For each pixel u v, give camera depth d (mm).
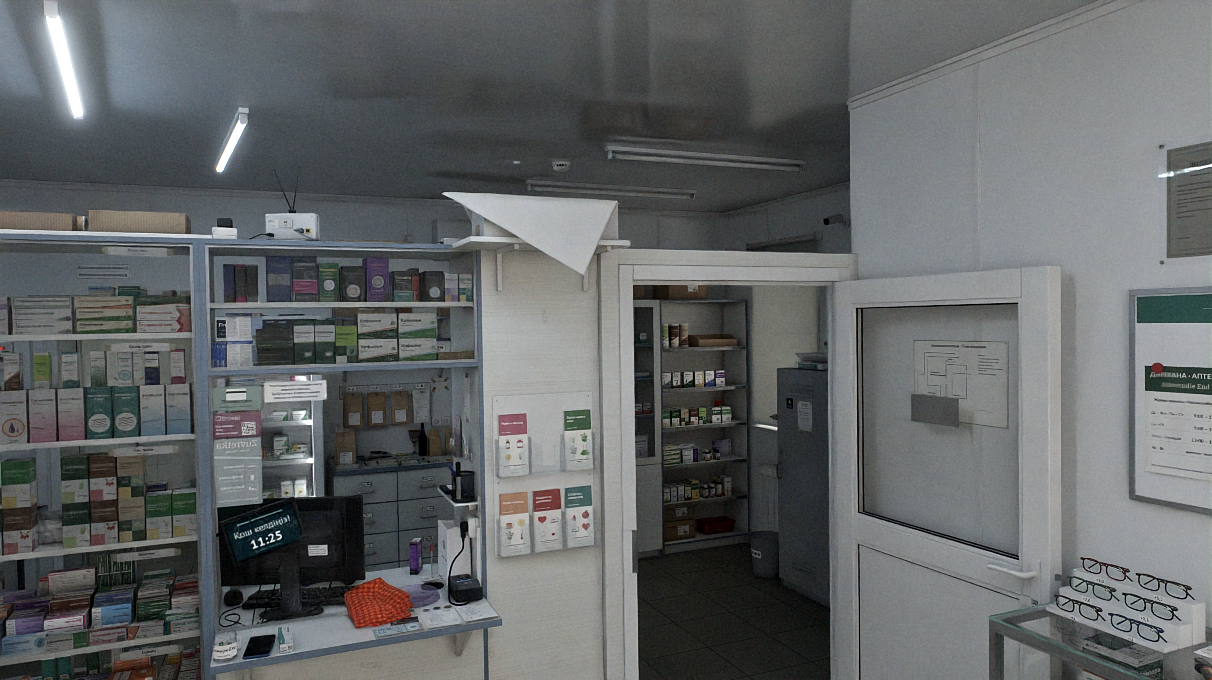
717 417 6388
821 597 5064
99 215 2294
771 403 6165
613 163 4579
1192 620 1972
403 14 2338
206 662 2383
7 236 2175
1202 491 2090
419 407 5713
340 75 2897
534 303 2775
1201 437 2088
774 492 5994
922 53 2753
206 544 2380
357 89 3072
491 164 4554
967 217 2782
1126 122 2263
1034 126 2532
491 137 3895
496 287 2720
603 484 2864
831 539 3311
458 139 3927
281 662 2239
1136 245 2245
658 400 6092
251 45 2575
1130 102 2251
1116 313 2302
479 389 2702
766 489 6086
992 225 2687
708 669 4145
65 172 4598
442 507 5347
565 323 2822
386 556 5206
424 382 5779
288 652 2255
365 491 5147
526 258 2761
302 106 3297
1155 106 2188
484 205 2417
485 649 2723
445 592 2744
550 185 5279
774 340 6114
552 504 2785
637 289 6067
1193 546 2124
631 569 2897
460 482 2736
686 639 4540
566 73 2914
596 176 4979
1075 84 2402
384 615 2474
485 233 2447
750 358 6451
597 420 2876
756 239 6335
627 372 2879
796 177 5120
